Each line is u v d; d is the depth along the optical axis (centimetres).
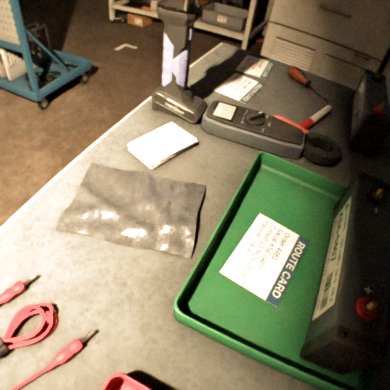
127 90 197.5
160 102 50.2
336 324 23.3
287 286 33.1
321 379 24.4
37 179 138.6
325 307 27.3
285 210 40.4
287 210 40.5
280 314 30.8
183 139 46.4
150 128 49.1
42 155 149.4
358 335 22.5
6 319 27.0
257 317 30.4
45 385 23.8
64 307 28.9
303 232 38.4
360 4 141.6
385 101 51.8
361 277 26.3
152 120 50.6
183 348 27.9
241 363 27.5
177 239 35.3
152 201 38.0
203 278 32.7
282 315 30.8
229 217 38.4
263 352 28.0
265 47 183.0
